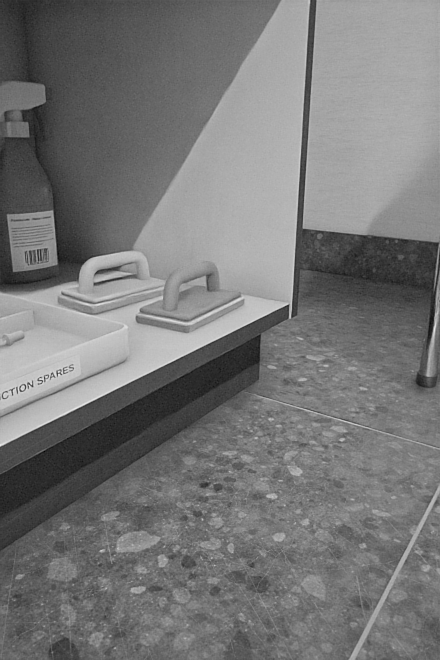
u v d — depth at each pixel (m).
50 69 0.788
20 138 0.699
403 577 0.417
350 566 0.427
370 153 1.228
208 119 0.669
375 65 1.175
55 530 0.461
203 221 0.712
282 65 0.601
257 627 0.373
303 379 0.756
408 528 0.470
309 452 0.581
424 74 1.128
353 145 1.244
